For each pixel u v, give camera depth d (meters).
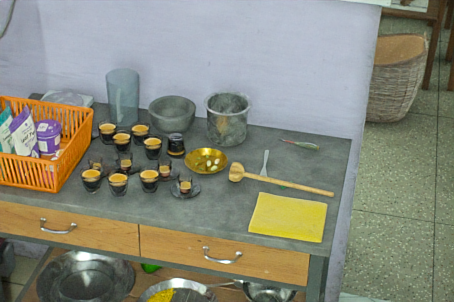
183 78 2.564
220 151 2.429
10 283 3.082
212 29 2.441
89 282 2.846
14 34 2.619
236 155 2.444
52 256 2.956
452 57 4.732
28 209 2.327
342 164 2.420
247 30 2.415
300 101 2.513
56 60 2.638
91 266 2.870
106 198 2.252
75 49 2.596
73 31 2.560
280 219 2.179
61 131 2.500
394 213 3.500
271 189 2.307
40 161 2.182
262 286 2.816
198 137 2.521
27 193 2.262
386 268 3.208
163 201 2.247
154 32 2.494
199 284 2.823
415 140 3.985
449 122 4.133
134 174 2.350
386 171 3.759
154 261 2.334
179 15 2.440
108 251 2.355
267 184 2.326
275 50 2.431
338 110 2.499
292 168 2.396
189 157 2.412
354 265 3.217
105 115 2.614
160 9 2.444
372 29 2.321
